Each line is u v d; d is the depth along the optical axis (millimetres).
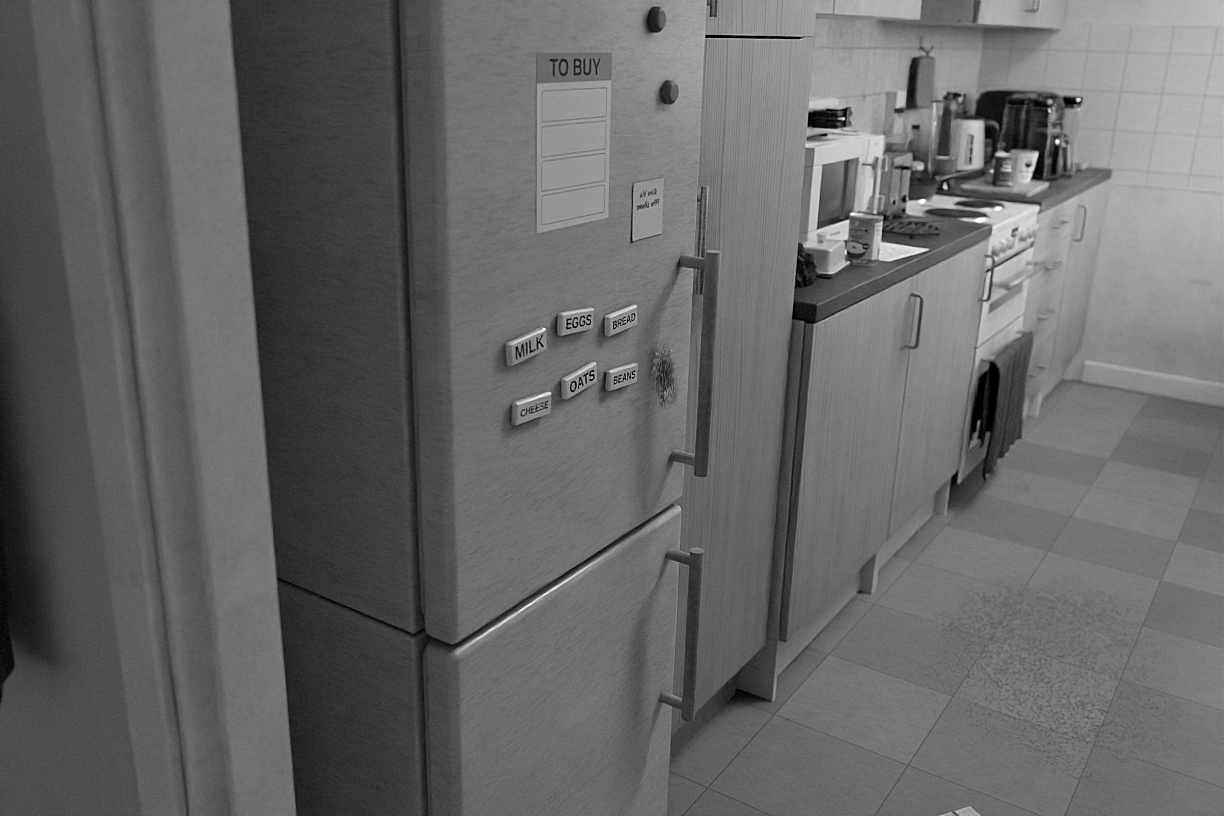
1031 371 3971
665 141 1472
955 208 3388
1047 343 4114
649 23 1379
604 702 1645
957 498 3533
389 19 1108
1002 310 3407
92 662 995
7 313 920
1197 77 4261
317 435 1339
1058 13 4363
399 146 1152
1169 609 2874
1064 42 4490
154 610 890
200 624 921
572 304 1365
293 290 1295
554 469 1405
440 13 1077
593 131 1328
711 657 2141
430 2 1073
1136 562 3129
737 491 2087
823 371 2239
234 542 920
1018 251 3480
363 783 1474
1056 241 3886
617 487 1549
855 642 2680
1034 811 2109
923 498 3078
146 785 968
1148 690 2511
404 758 1409
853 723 2365
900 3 2930
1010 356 3322
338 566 1383
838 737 2316
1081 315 4591
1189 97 4293
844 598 2836
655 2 1386
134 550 876
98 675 995
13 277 899
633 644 1687
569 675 1542
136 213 797
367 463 1301
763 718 2374
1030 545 3218
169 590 889
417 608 1331
